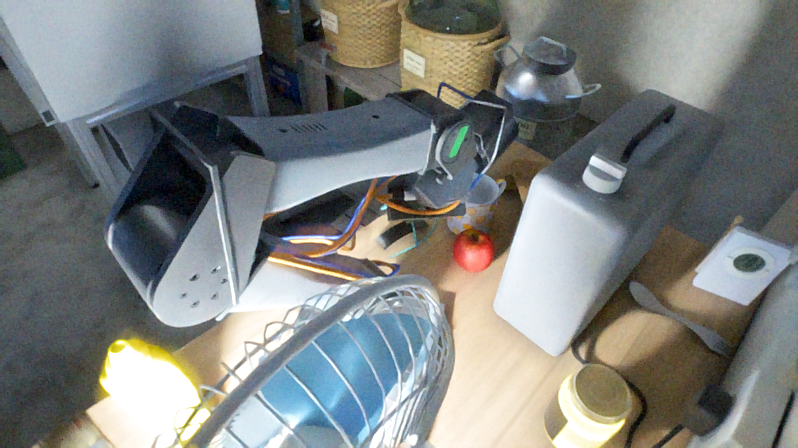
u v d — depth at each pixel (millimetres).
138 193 296
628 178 486
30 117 2379
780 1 1039
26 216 1955
